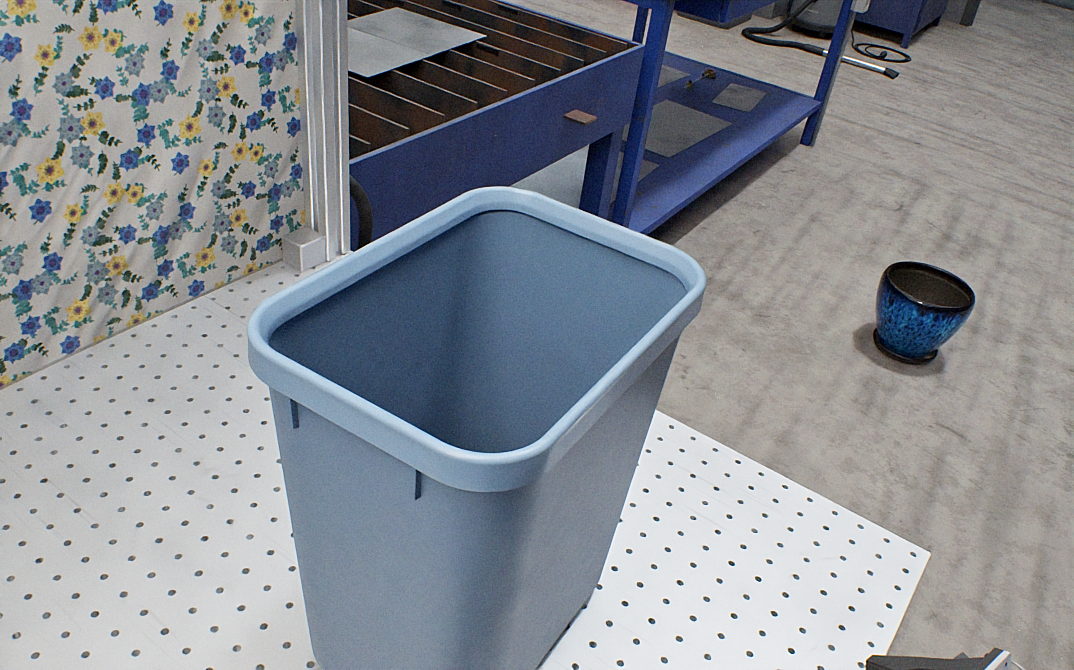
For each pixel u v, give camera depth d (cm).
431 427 70.5
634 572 75.1
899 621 74.3
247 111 94.4
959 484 213.3
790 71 470.1
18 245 79.1
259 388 88.5
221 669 63.2
